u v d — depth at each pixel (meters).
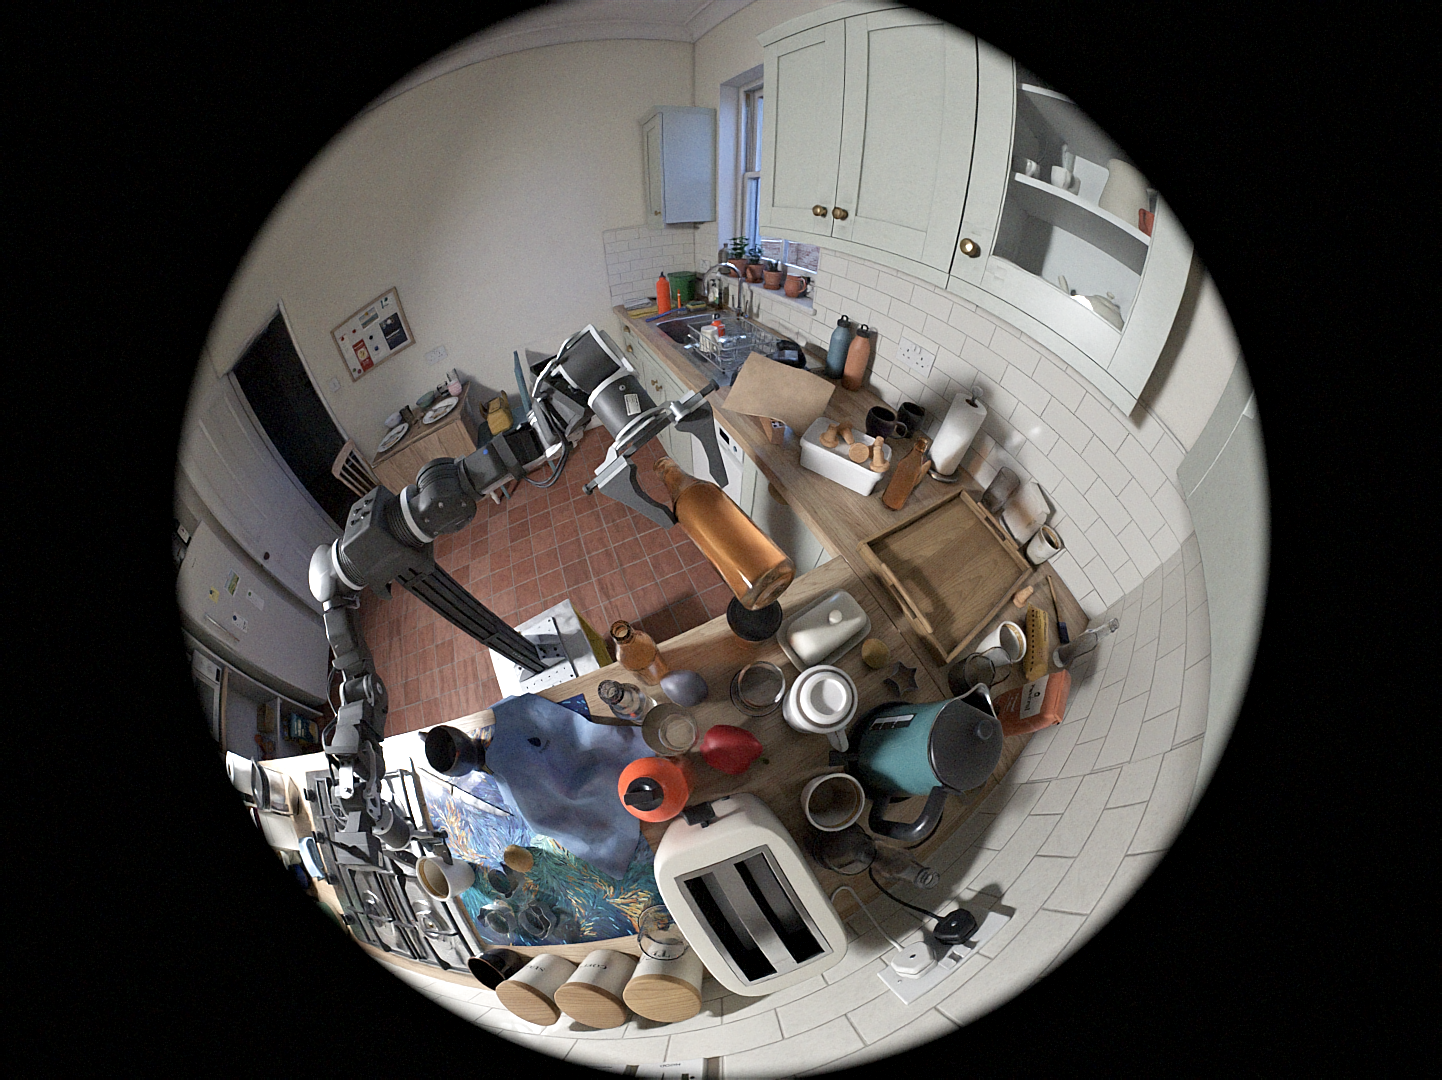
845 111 0.298
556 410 0.391
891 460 0.868
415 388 1.433
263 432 0.650
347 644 0.286
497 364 1.696
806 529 0.850
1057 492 0.579
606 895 0.278
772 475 0.831
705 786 0.413
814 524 0.734
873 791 0.371
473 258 1.115
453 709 1.148
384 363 1.174
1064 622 0.523
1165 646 0.165
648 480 2.083
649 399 0.314
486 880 0.244
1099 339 0.214
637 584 1.640
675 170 1.068
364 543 0.306
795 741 0.457
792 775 0.422
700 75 0.633
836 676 0.408
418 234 0.785
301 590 0.974
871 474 0.716
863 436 0.805
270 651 0.522
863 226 0.507
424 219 0.741
